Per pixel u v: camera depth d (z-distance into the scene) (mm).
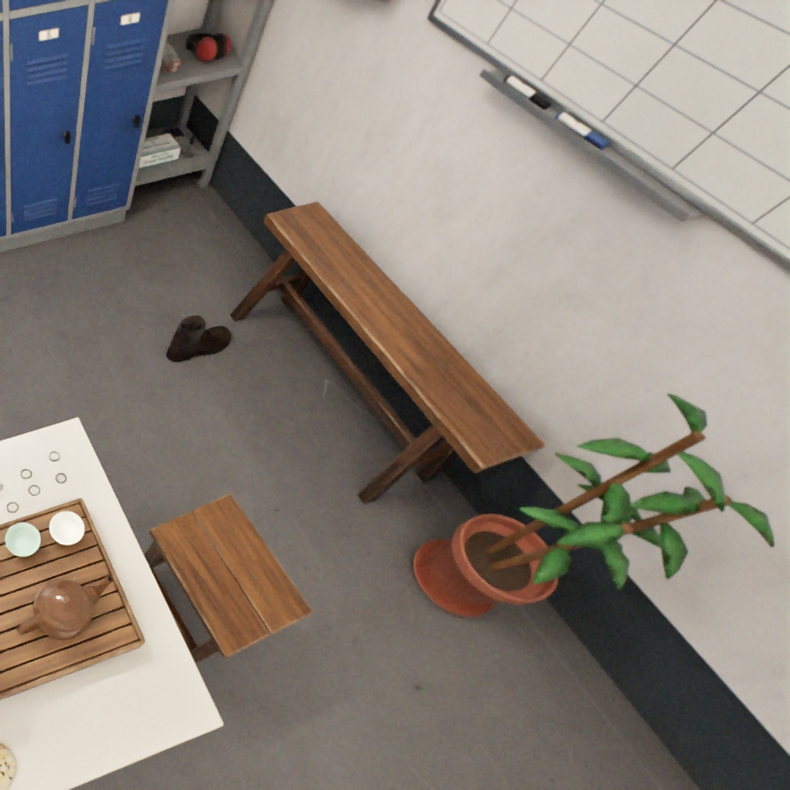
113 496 1134
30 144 2099
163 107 2672
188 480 1959
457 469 1906
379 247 1945
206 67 2239
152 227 2597
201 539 1387
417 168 1736
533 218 1477
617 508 1229
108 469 1985
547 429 1595
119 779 1523
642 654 1528
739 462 1235
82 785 1518
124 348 2251
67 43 1832
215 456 2004
